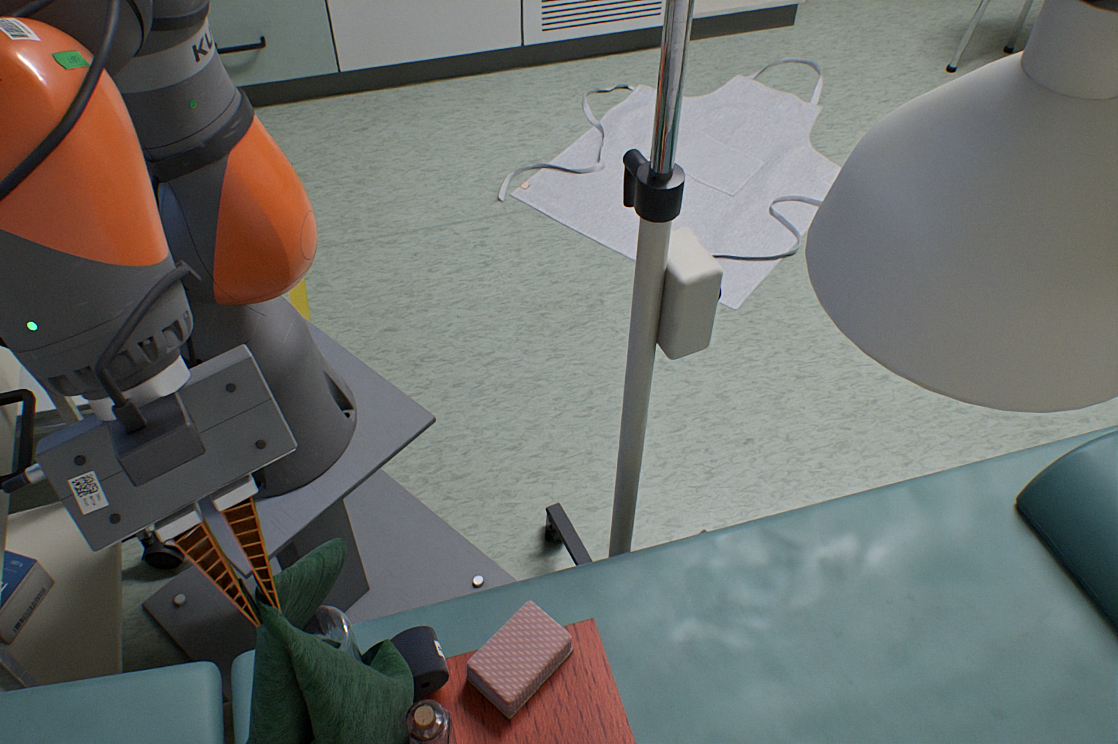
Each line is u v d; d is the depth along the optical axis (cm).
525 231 234.2
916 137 45.4
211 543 62.0
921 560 102.3
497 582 166.9
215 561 61.8
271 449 61.2
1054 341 42.7
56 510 148.8
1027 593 99.7
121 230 51.8
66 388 53.8
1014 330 42.7
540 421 193.3
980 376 44.5
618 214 238.8
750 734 89.4
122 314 52.5
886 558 102.4
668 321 96.8
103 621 136.1
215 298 100.4
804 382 201.1
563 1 268.8
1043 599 99.2
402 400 132.8
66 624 135.7
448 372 202.2
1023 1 317.6
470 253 228.4
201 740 88.2
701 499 180.6
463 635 96.0
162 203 94.6
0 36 47.5
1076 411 196.2
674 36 74.0
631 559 102.2
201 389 58.4
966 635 96.4
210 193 91.5
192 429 51.6
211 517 119.5
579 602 98.6
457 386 199.6
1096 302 41.6
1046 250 41.3
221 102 90.0
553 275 223.3
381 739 76.0
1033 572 101.4
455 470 184.8
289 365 113.9
